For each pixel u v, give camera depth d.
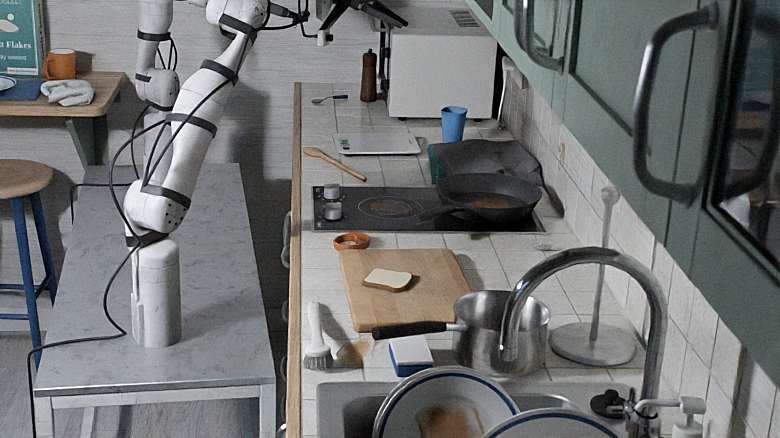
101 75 3.450
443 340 1.877
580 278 2.145
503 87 3.025
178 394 2.060
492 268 2.175
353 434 1.696
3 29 3.333
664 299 1.440
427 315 1.920
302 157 2.804
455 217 2.420
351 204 2.474
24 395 3.391
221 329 2.253
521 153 2.779
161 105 2.938
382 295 1.991
